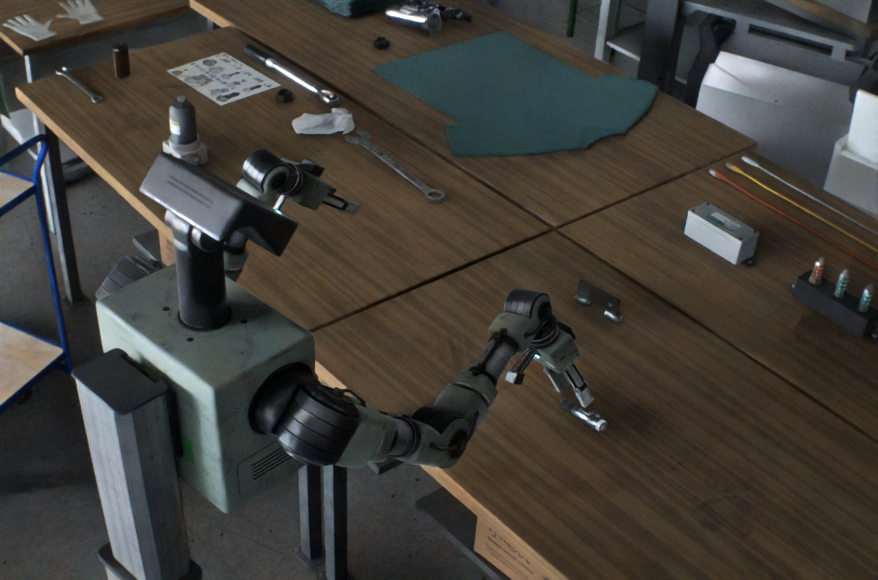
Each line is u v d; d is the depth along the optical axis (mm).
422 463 1929
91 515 3213
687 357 2582
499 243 2900
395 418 1919
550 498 2226
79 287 3947
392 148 3244
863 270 2889
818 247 2961
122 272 1923
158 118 3329
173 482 1805
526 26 3952
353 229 2918
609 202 3077
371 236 2897
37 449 3406
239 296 1822
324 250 2840
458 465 2286
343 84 3540
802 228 3029
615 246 2915
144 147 3195
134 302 1797
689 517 2198
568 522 2178
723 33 4144
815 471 2308
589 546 2132
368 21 3923
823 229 3031
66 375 3678
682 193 3133
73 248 3846
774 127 4074
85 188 4563
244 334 1749
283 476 1873
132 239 4297
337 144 3248
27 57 3844
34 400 3575
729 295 2775
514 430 2372
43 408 3549
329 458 1699
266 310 1798
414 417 1990
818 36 3941
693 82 4118
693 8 4105
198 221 1616
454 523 3025
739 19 4046
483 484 2248
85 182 4598
